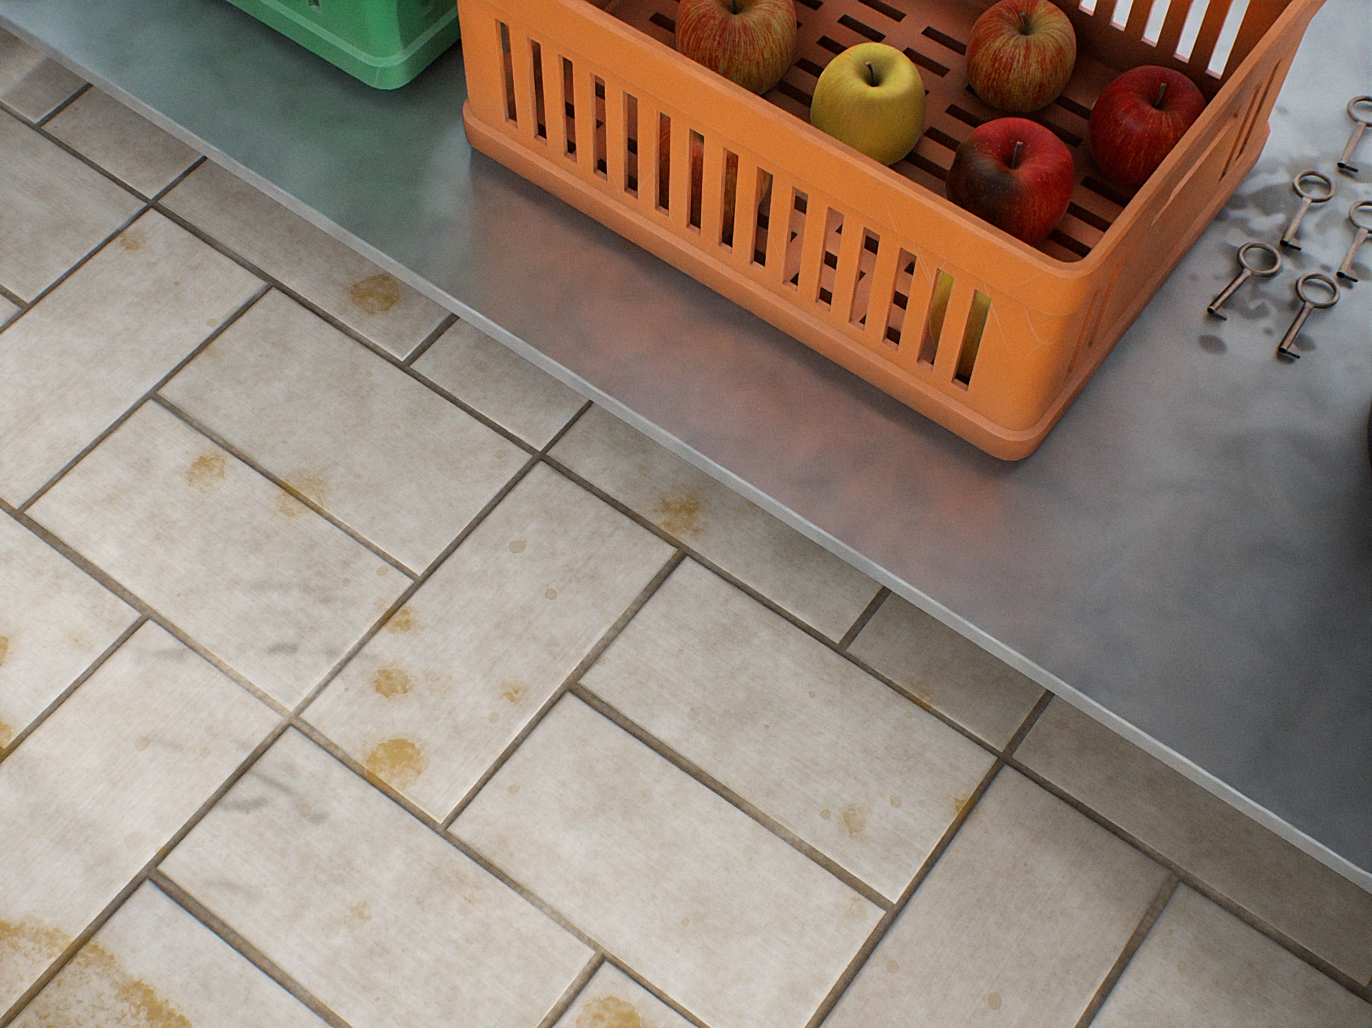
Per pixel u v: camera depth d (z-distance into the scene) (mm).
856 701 1141
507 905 1067
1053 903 1074
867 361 979
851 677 1149
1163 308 1038
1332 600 939
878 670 1153
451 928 1059
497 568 1186
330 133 1095
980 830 1097
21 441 1230
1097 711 909
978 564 946
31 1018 1026
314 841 1085
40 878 1070
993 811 1104
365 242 1052
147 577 1177
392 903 1066
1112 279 920
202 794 1099
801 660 1155
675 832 1093
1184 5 1049
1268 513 966
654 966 1049
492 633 1161
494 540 1197
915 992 1044
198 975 1041
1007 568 945
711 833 1093
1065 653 920
